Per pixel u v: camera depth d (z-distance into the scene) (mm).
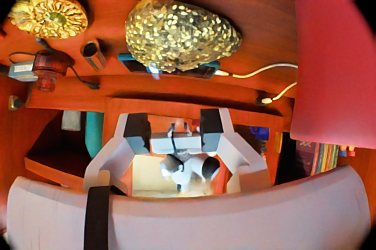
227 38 115
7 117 237
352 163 310
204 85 331
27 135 338
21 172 297
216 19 100
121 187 69
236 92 334
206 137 75
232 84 324
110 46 178
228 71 250
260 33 123
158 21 94
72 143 578
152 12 88
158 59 132
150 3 84
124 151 75
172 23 95
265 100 302
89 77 322
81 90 322
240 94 334
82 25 97
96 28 129
